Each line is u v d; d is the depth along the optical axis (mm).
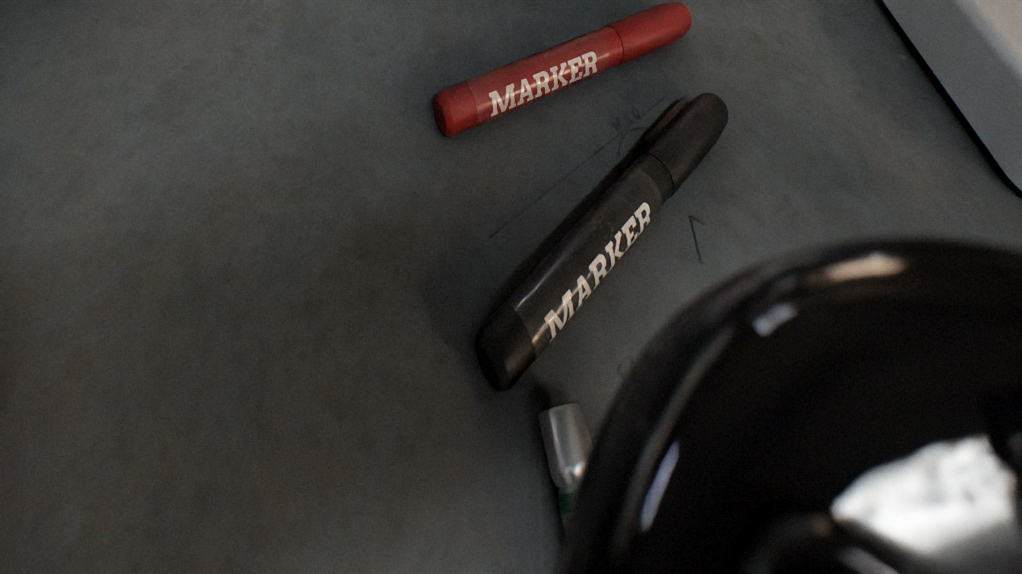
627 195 162
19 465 120
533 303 140
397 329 146
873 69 226
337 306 147
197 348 138
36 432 124
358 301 149
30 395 128
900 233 180
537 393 140
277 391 134
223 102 182
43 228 151
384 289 151
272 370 137
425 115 188
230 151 171
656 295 159
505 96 181
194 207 159
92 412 128
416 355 142
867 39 236
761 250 171
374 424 132
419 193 170
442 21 215
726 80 213
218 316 143
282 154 173
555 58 191
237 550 116
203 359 136
